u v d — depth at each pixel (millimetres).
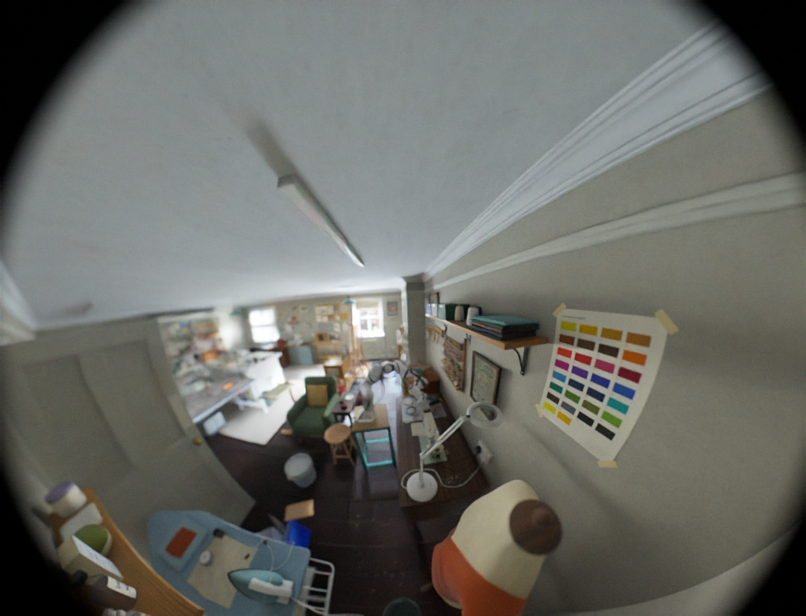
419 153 298
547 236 385
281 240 689
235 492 559
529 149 227
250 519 514
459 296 1221
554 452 349
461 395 1252
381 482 1220
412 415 1417
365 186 425
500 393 717
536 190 340
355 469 1354
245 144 141
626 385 181
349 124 190
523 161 273
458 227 781
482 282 859
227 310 3499
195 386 2016
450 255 1218
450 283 1368
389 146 270
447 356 1522
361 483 1189
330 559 450
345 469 1337
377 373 1370
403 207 584
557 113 109
